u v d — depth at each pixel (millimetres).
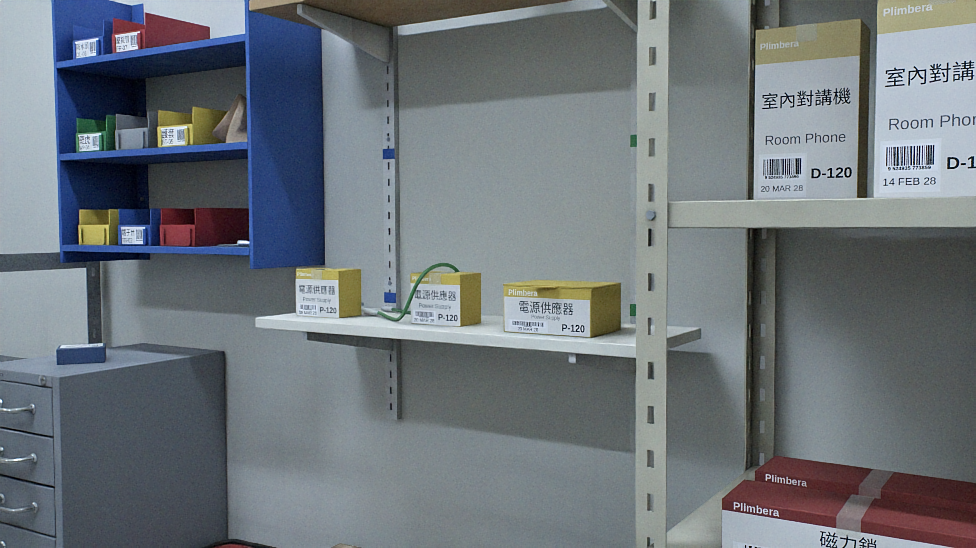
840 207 929
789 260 1415
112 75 2134
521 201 1660
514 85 1657
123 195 2185
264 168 1764
